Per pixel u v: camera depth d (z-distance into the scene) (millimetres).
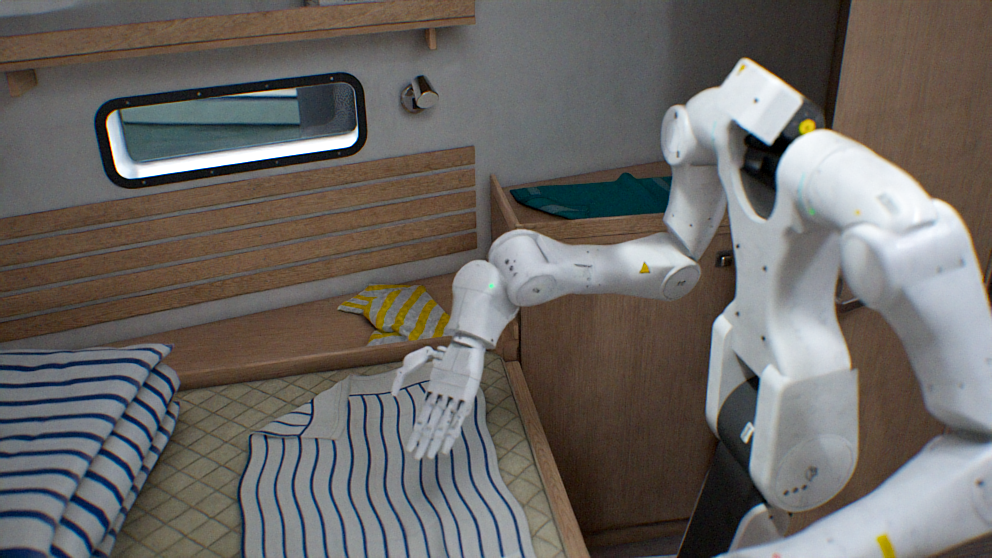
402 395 1607
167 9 1616
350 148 1884
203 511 1328
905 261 839
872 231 856
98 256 1744
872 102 1417
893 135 1482
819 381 1120
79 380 1337
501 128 2028
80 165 1664
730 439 1273
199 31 1521
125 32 1469
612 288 1363
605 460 2092
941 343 857
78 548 1076
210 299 1886
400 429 1510
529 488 1372
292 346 1809
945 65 1482
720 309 1951
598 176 2153
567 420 2017
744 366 1279
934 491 847
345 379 1636
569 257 1299
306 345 1812
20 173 1622
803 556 828
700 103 1207
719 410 1305
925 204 853
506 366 1820
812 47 2329
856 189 884
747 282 1156
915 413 1928
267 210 1859
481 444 1466
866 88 1395
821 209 934
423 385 1638
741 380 1289
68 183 1668
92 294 1770
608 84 2102
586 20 2005
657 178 2117
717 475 1326
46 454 1159
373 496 1348
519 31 1945
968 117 1581
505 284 1277
